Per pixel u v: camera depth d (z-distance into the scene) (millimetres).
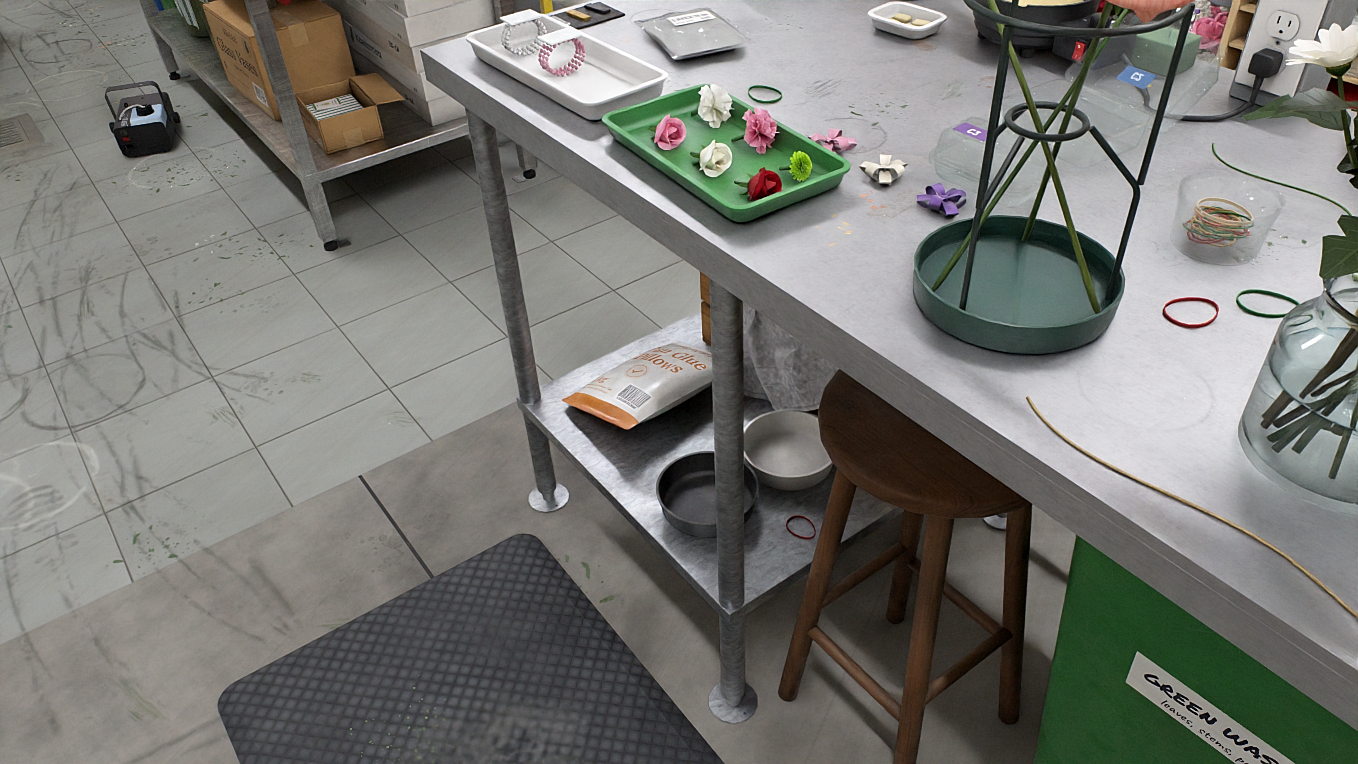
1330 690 628
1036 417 789
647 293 2527
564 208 2868
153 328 2489
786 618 1749
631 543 1894
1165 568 696
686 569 1507
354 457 2104
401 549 1904
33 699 1680
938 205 1019
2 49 4000
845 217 1031
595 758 1550
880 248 984
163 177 3106
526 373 1767
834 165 1083
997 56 1331
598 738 1576
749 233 1014
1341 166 670
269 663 1718
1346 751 916
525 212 2859
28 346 2451
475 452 2102
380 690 1657
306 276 2646
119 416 2236
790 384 1699
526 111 1255
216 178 3088
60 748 1608
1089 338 849
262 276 2653
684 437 1730
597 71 1335
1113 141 1136
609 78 1316
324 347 2403
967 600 1524
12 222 2925
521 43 1422
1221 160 1090
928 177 1089
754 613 1760
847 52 1361
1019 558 1335
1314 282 913
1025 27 694
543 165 3073
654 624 1750
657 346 1929
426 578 1848
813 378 1652
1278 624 639
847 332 882
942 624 1727
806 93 1265
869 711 1605
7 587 1869
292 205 2940
